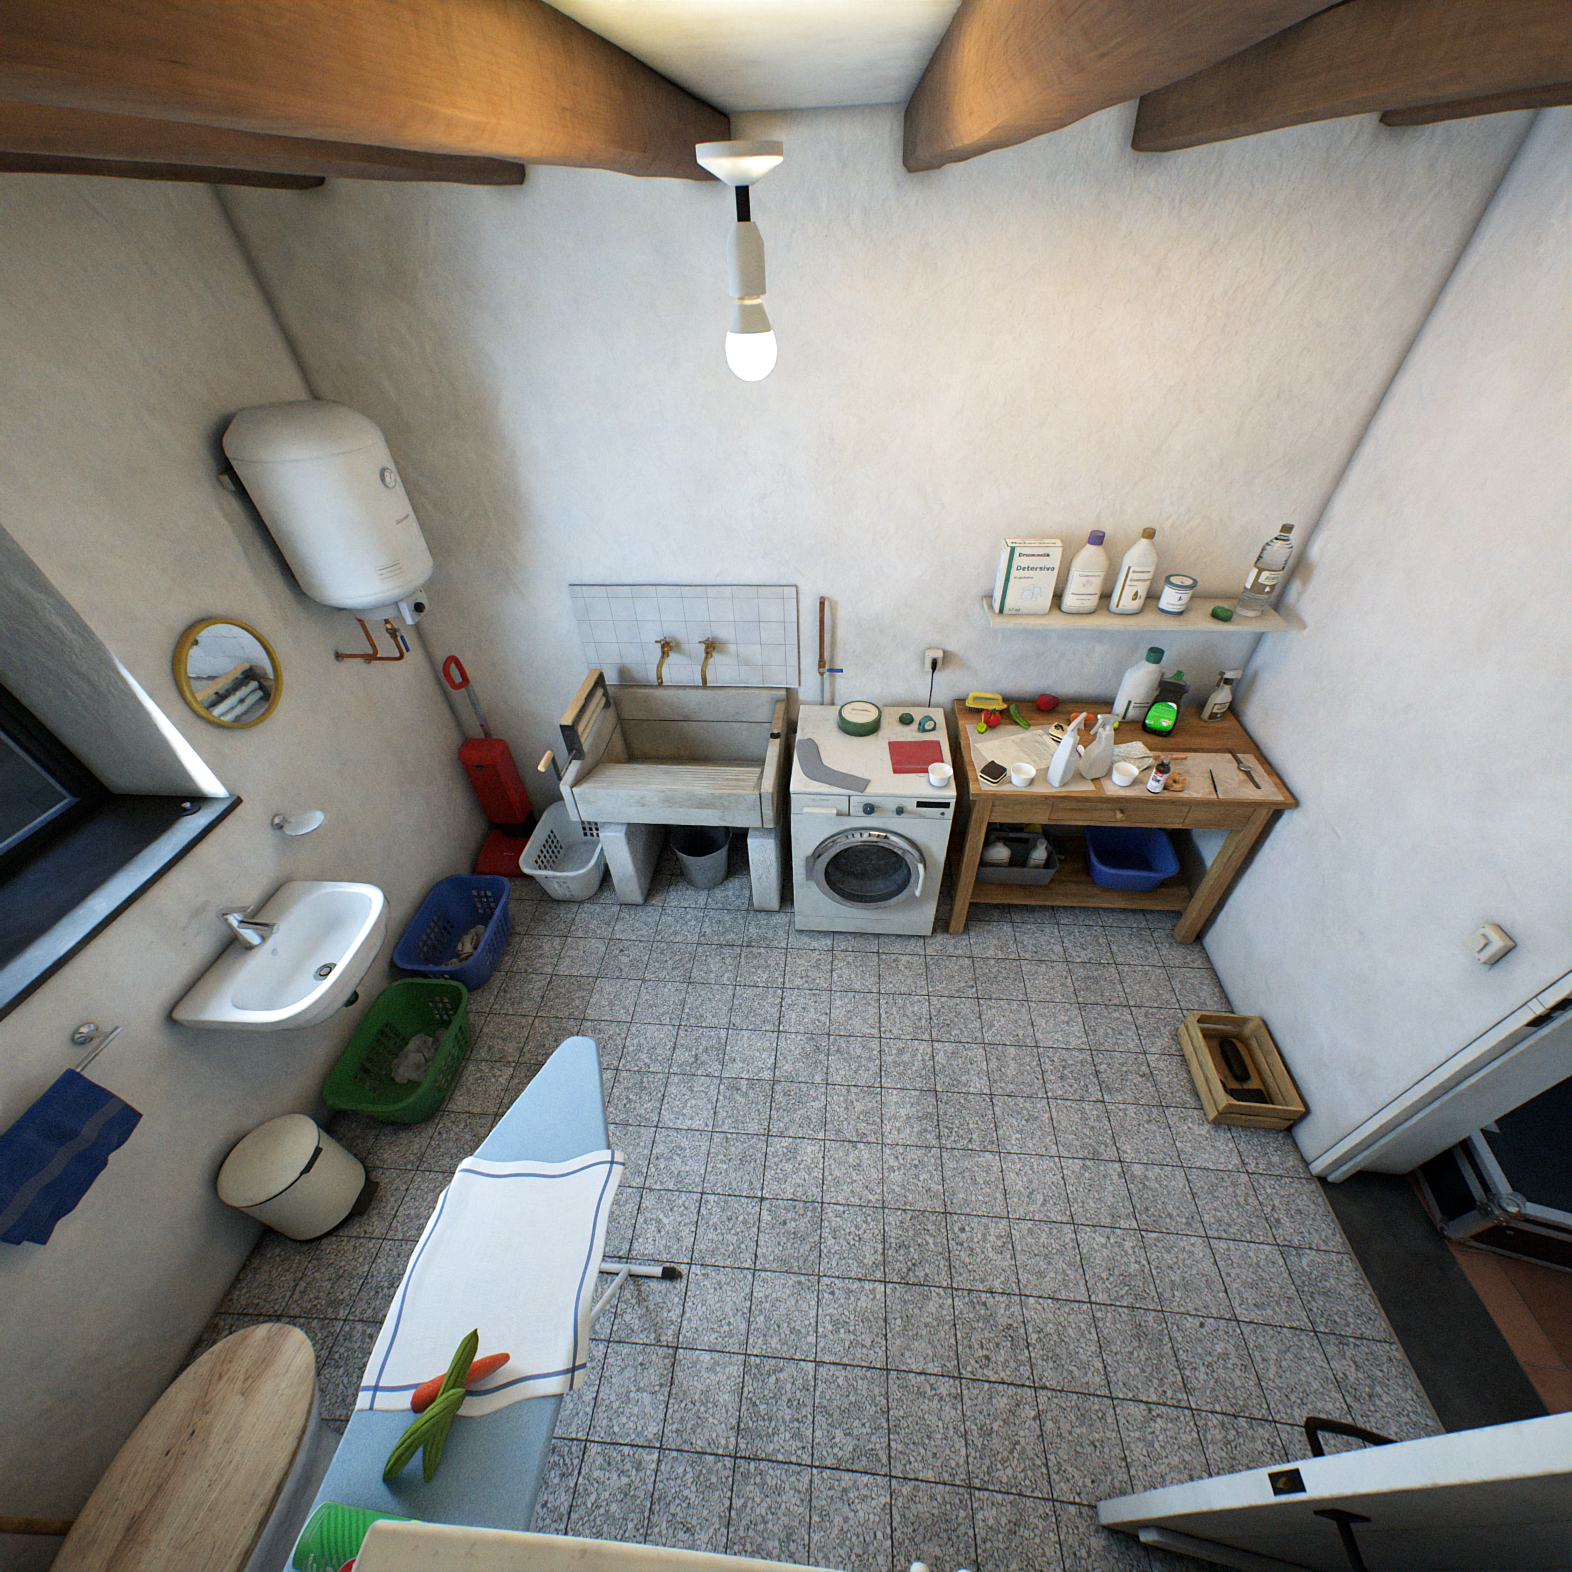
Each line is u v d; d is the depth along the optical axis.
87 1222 1.706
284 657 2.185
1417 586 1.890
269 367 2.115
